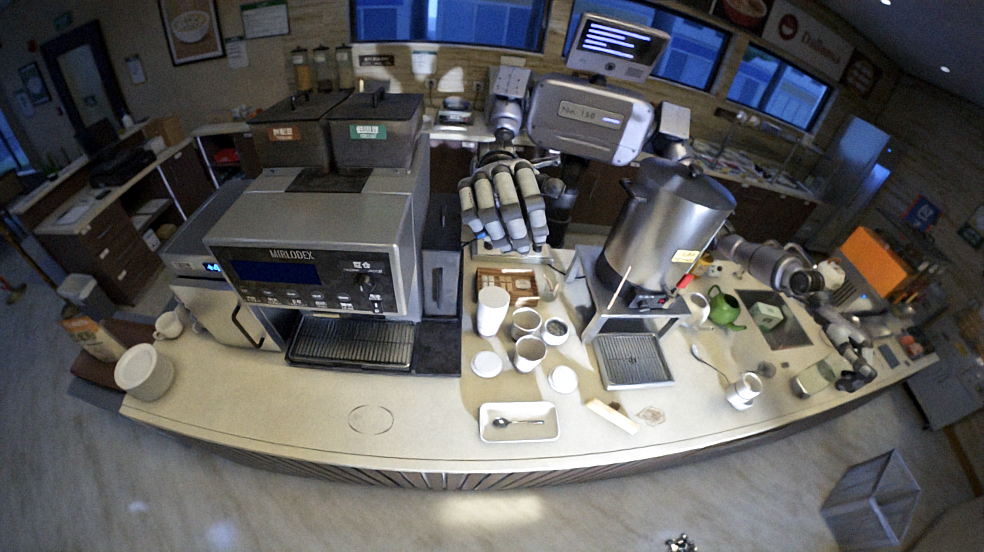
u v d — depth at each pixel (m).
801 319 1.113
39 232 1.113
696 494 1.291
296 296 0.550
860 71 1.854
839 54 1.800
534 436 0.724
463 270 1.062
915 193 1.882
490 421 0.750
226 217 0.488
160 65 1.906
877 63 1.741
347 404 0.745
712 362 0.929
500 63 2.317
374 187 0.589
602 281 0.916
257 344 0.719
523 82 1.171
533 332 0.882
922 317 1.600
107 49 1.609
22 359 1.130
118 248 1.538
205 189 2.457
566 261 1.233
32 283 1.614
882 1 0.876
